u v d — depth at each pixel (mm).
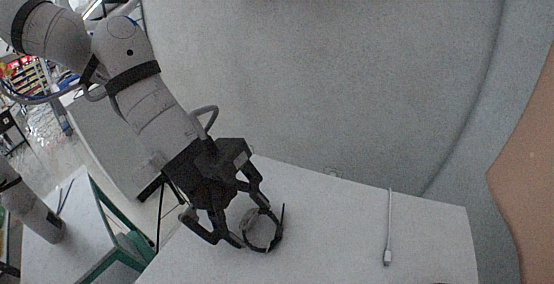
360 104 647
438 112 524
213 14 666
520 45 198
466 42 362
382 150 708
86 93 154
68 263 213
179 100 1079
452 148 557
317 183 362
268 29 626
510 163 199
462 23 339
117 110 182
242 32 670
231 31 684
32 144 1563
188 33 768
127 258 336
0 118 928
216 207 221
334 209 311
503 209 191
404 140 641
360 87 612
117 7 822
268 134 921
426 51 447
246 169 284
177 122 194
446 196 520
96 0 536
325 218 297
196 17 702
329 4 498
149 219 986
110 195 1091
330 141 793
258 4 581
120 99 165
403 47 476
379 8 443
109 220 914
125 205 1043
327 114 728
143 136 180
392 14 436
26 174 1022
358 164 798
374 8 450
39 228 195
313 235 272
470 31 337
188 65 883
